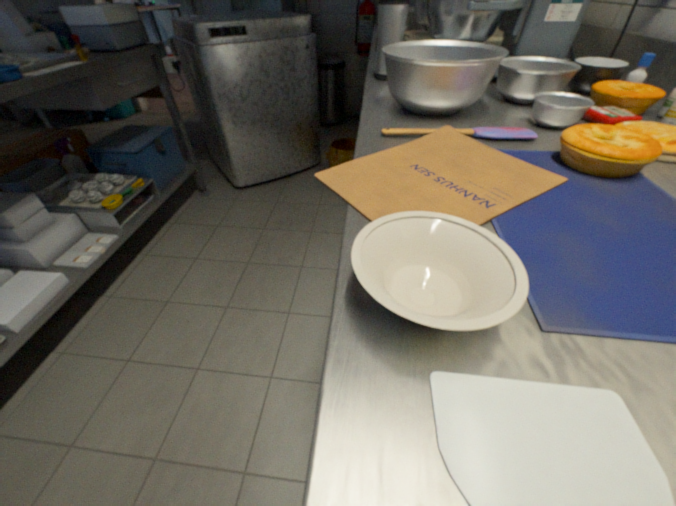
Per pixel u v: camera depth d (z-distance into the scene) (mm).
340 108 3003
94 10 1222
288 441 957
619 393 197
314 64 1894
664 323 232
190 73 1889
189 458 928
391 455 174
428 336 231
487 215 337
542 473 164
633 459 168
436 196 372
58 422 1013
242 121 1833
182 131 1786
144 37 1448
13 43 1228
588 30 905
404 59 522
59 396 1078
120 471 906
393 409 192
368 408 193
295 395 1064
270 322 1296
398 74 556
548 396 194
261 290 1433
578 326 232
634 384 201
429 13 782
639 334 226
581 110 500
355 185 397
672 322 233
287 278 1488
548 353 219
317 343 1216
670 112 515
